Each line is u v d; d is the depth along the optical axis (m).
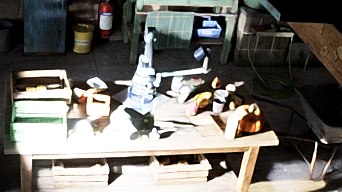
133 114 4.011
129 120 3.837
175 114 4.073
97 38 6.598
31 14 5.840
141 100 3.860
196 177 4.388
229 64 6.490
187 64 6.372
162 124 3.915
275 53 6.490
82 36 6.188
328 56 1.490
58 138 3.634
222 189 4.319
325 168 4.867
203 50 3.663
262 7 6.197
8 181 4.433
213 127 3.963
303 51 6.554
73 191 4.106
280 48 6.468
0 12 6.174
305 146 5.311
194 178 4.316
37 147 3.576
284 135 4.457
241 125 3.954
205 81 4.513
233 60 6.545
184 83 4.449
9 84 4.146
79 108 3.995
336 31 1.452
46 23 5.929
